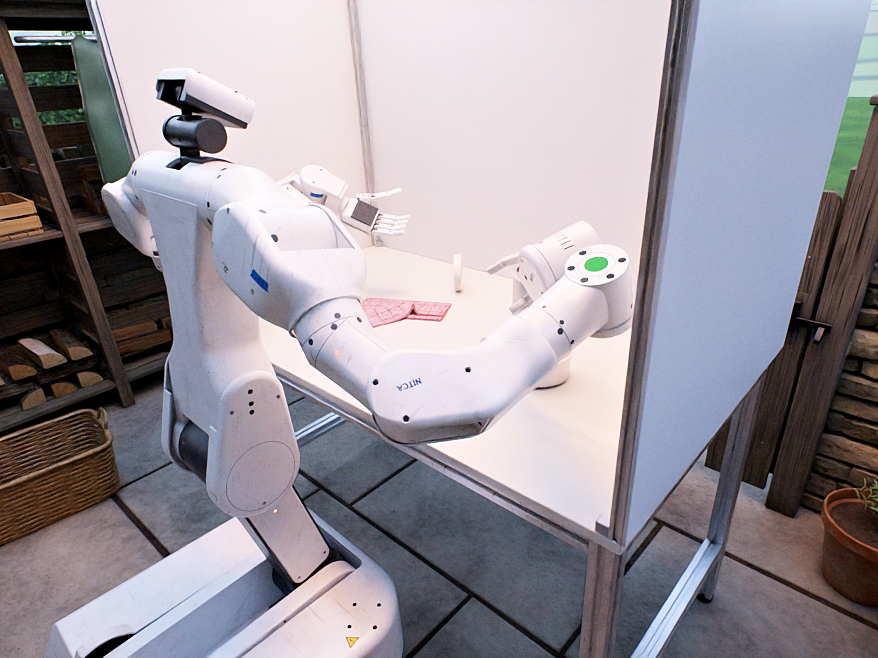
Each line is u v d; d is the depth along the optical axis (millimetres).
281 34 1559
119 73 1287
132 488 2076
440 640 1489
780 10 632
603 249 723
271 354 1296
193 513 1947
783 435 1745
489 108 1506
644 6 1175
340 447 2240
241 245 671
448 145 1642
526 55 1384
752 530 1780
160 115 1390
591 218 1423
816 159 969
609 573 808
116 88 1290
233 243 683
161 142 1408
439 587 1635
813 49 771
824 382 1610
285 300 653
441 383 612
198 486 2070
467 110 1555
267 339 1366
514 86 1435
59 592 1682
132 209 963
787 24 663
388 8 1611
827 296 1529
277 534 1100
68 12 2019
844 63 925
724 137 612
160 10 1332
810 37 745
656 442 733
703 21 495
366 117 1816
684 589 1349
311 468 2133
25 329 2552
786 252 997
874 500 1516
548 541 1770
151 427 2420
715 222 668
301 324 659
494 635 1496
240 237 670
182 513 1950
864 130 8434
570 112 1361
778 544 1728
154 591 1203
